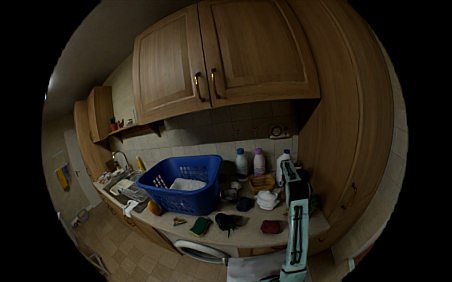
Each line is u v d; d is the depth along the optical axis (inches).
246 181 32.13
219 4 12.94
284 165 15.73
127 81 35.36
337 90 10.43
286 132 29.29
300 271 2.94
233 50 16.31
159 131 38.34
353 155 8.51
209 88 19.02
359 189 8.35
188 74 19.10
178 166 33.69
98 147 41.29
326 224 10.97
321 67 12.48
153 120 22.98
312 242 13.56
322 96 15.05
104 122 36.15
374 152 6.32
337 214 10.36
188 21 15.12
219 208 23.45
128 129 41.06
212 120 33.63
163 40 17.23
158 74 19.80
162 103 21.74
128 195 26.66
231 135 33.86
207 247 20.19
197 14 14.28
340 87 9.52
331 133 14.10
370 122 5.92
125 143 45.14
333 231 11.88
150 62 19.23
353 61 4.87
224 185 32.02
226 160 36.43
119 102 39.28
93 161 35.98
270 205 19.10
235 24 14.40
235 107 31.40
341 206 9.74
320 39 8.98
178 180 30.89
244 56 16.35
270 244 12.51
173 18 14.99
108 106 38.06
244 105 30.80
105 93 34.74
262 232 15.32
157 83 20.41
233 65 17.18
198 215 21.25
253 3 11.55
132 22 14.01
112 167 45.51
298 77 15.64
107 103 37.15
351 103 8.04
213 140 35.33
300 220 6.58
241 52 16.20
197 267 25.49
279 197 22.93
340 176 11.16
